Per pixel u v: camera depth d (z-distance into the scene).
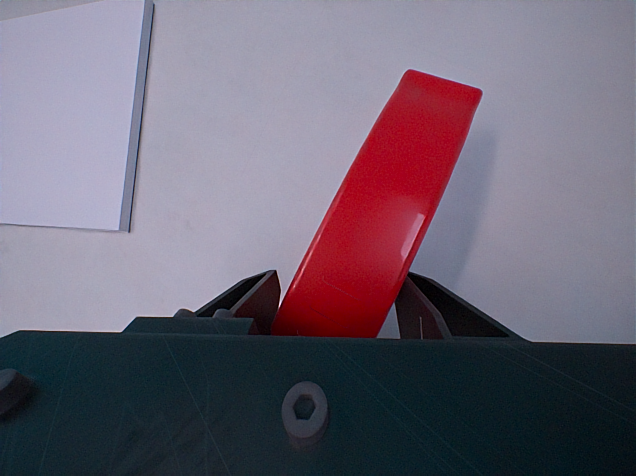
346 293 0.081
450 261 0.133
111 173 0.177
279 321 0.085
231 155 0.166
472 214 0.132
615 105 0.122
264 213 0.158
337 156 0.150
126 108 0.178
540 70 0.130
